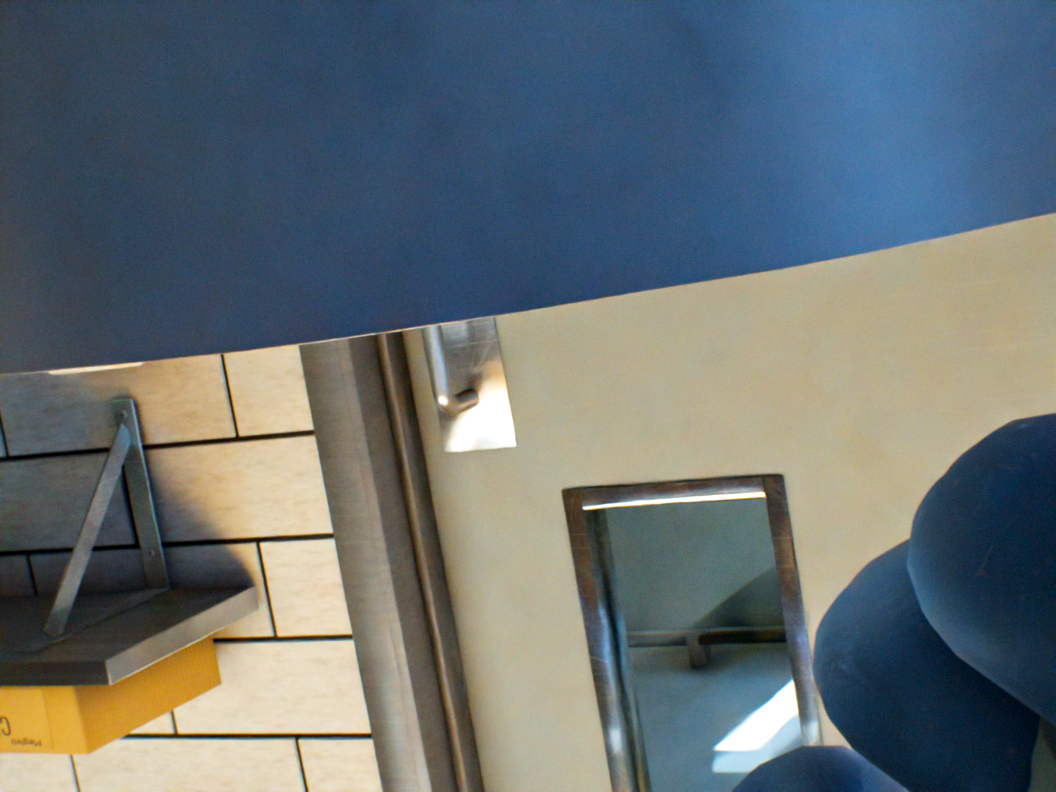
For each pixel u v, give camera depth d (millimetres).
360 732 2317
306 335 125
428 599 2296
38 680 2160
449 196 122
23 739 2196
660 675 6563
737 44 121
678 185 121
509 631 2301
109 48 126
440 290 123
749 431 2136
